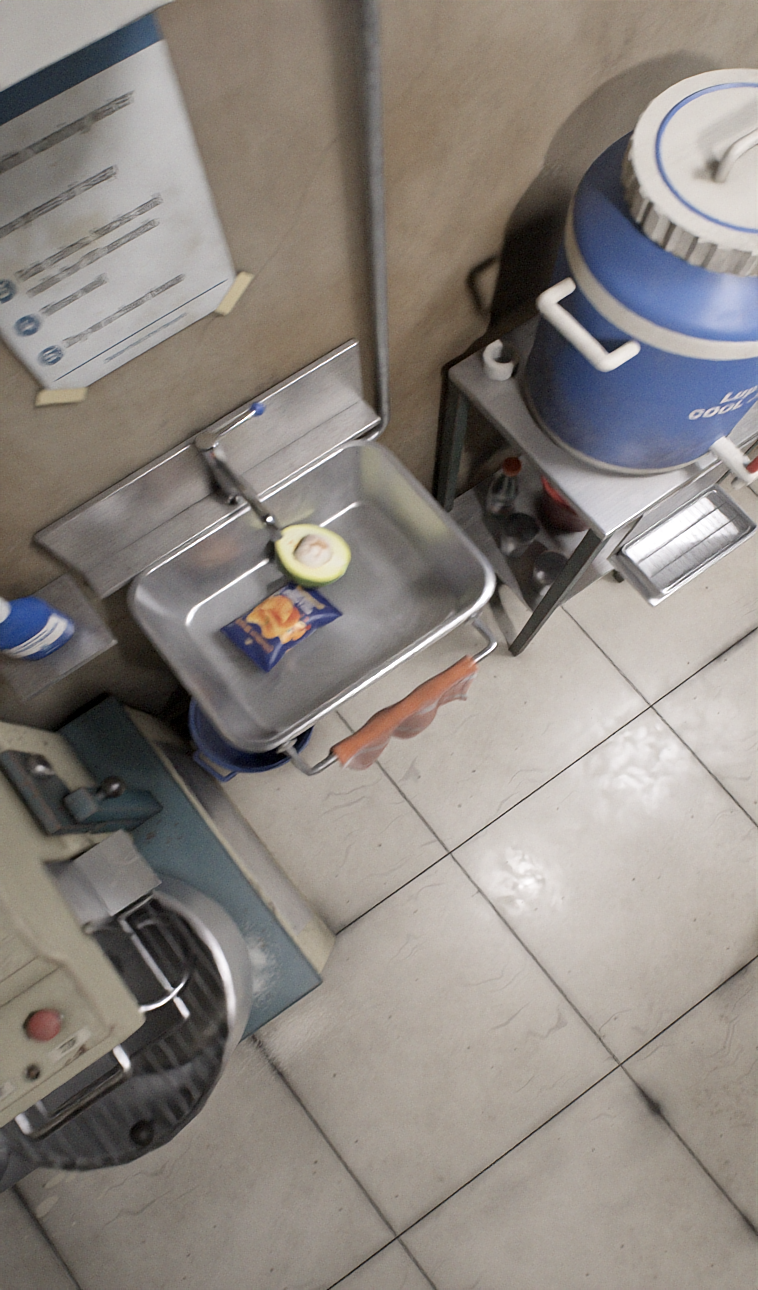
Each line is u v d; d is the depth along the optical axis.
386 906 1.613
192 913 0.981
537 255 0.938
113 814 1.030
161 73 0.463
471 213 0.783
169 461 0.818
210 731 1.490
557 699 1.713
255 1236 1.466
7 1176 1.338
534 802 1.660
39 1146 0.892
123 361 0.657
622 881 1.617
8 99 0.422
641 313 0.689
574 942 1.589
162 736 1.416
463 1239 1.460
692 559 1.142
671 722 1.697
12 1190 1.490
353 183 0.646
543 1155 1.493
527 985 1.570
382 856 1.637
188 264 0.608
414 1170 1.490
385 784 1.674
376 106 0.562
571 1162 1.489
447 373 1.069
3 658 0.875
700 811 1.649
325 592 1.035
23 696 0.864
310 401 0.889
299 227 0.653
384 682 1.728
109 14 0.300
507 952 1.587
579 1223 1.463
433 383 1.070
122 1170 1.497
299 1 0.479
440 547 0.974
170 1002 1.015
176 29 0.449
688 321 0.677
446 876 1.625
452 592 1.028
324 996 1.571
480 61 0.614
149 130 0.490
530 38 0.624
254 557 1.025
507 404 1.001
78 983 0.774
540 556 1.363
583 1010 1.557
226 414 0.828
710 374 0.735
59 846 0.948
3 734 1.026
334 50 0.525
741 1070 1.524
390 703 1.717
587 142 0.798
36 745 1.108
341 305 0.785
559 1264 1.446
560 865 1.627
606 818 1.649
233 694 0.998
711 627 1.747
